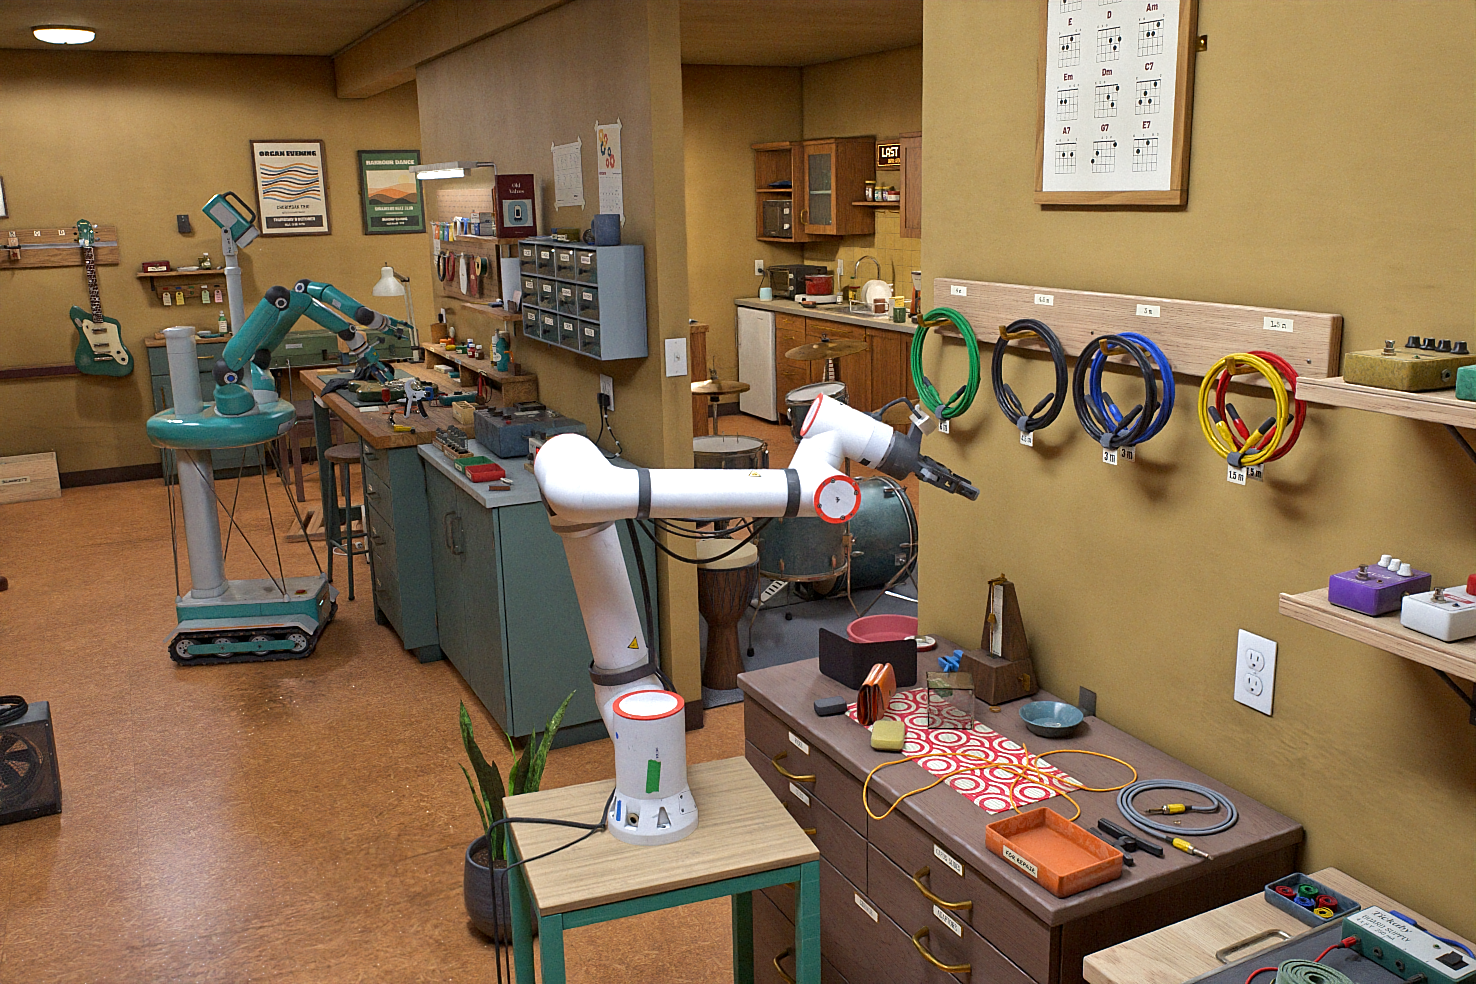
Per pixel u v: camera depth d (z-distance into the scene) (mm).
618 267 3845
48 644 5104
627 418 4181
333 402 5350
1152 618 2083
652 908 1911
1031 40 2178
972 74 2335
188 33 6815
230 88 7852
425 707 4393
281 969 2924
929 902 1933
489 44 5085
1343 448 1714
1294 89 1715
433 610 4773
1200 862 1757
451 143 5818
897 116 8503
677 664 4094
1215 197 1859
